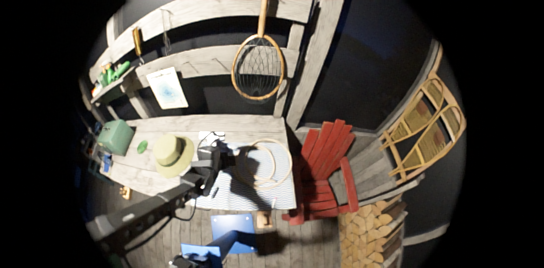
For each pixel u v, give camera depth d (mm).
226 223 1088
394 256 292
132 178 408
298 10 246
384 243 429
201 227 1019
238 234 1010
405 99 609
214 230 1021
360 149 1275
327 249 976
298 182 891
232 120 715
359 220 808
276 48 370
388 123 879
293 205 485
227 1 203
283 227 1138
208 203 447
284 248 996
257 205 473
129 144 506
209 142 390
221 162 441
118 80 223
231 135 654
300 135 970
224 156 445
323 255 932
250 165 571
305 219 896
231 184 510
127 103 2811
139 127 603
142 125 617
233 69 438
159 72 357
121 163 426
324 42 377
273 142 658
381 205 610
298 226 1151
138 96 501
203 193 270
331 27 309
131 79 330
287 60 432
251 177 539
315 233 1104
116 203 731
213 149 335
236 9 238
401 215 484
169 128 633
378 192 945
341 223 1047
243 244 980
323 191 1126
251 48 383
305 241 1048
